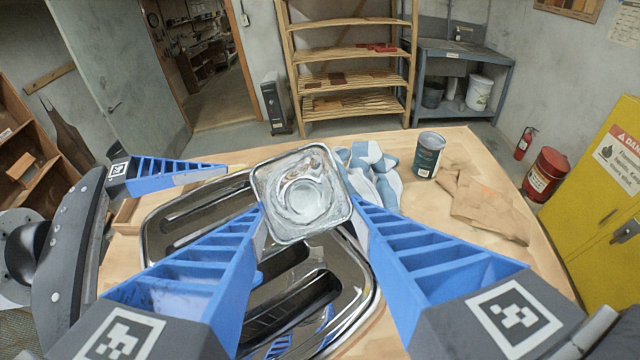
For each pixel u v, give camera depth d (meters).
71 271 0.065
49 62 0.903
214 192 0.260
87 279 0.072
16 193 0.693
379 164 0.495
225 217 0.230
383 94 2.209
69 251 0.072
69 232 0.080
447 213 0.416
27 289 0.052
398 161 0.527
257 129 2.392
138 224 0.427
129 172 0.142
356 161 0.483
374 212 0.104
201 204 0.251
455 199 0.424
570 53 0.752
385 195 0.455
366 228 0.082
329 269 0.187
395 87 2.266
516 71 1.419
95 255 0.088
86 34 0.810
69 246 0.074
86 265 0.078
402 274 0.050
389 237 0.072
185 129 2.384
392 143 0.598
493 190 0.430
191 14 3.613
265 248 0.202
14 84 0.609
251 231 0.083
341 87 1.761
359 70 2.063
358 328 0.147
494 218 0.364
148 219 0.222
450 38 1.779
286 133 2.249
